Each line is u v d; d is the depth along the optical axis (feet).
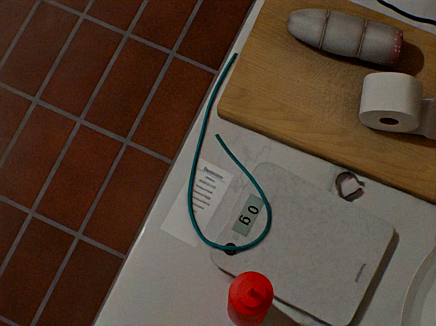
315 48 4.281
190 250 4.068
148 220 4.111
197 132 4.234
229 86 4.224
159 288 4.017
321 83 4.228
